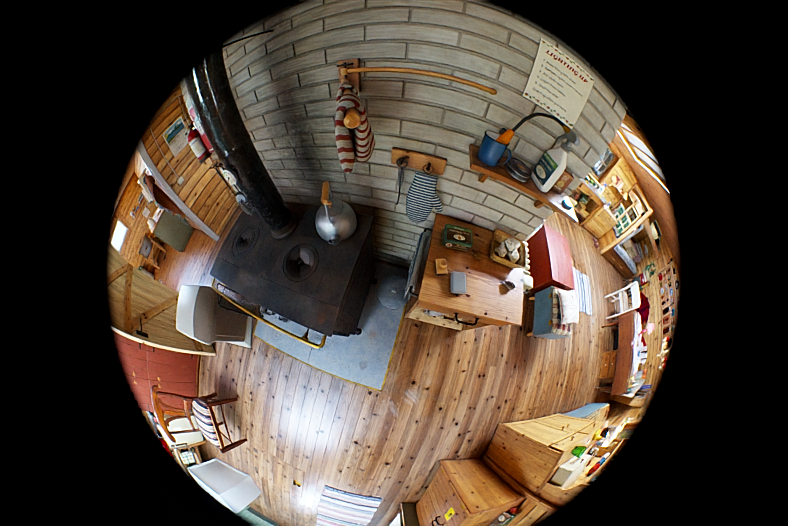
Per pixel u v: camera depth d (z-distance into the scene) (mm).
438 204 730
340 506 604
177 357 681
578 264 1719
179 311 611
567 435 441
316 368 1227
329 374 1219
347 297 758
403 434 1059
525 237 782
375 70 273
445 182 675
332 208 628
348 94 190
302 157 698
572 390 1089
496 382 1222
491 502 276
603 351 1218
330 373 1222
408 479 852
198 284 1380
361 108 178
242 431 855
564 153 268
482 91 284
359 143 268
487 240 813
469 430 1059
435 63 244
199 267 1463
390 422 1099
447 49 184
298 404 1096
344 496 697
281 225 672
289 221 702
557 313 1058
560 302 1046
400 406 1156
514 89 230
